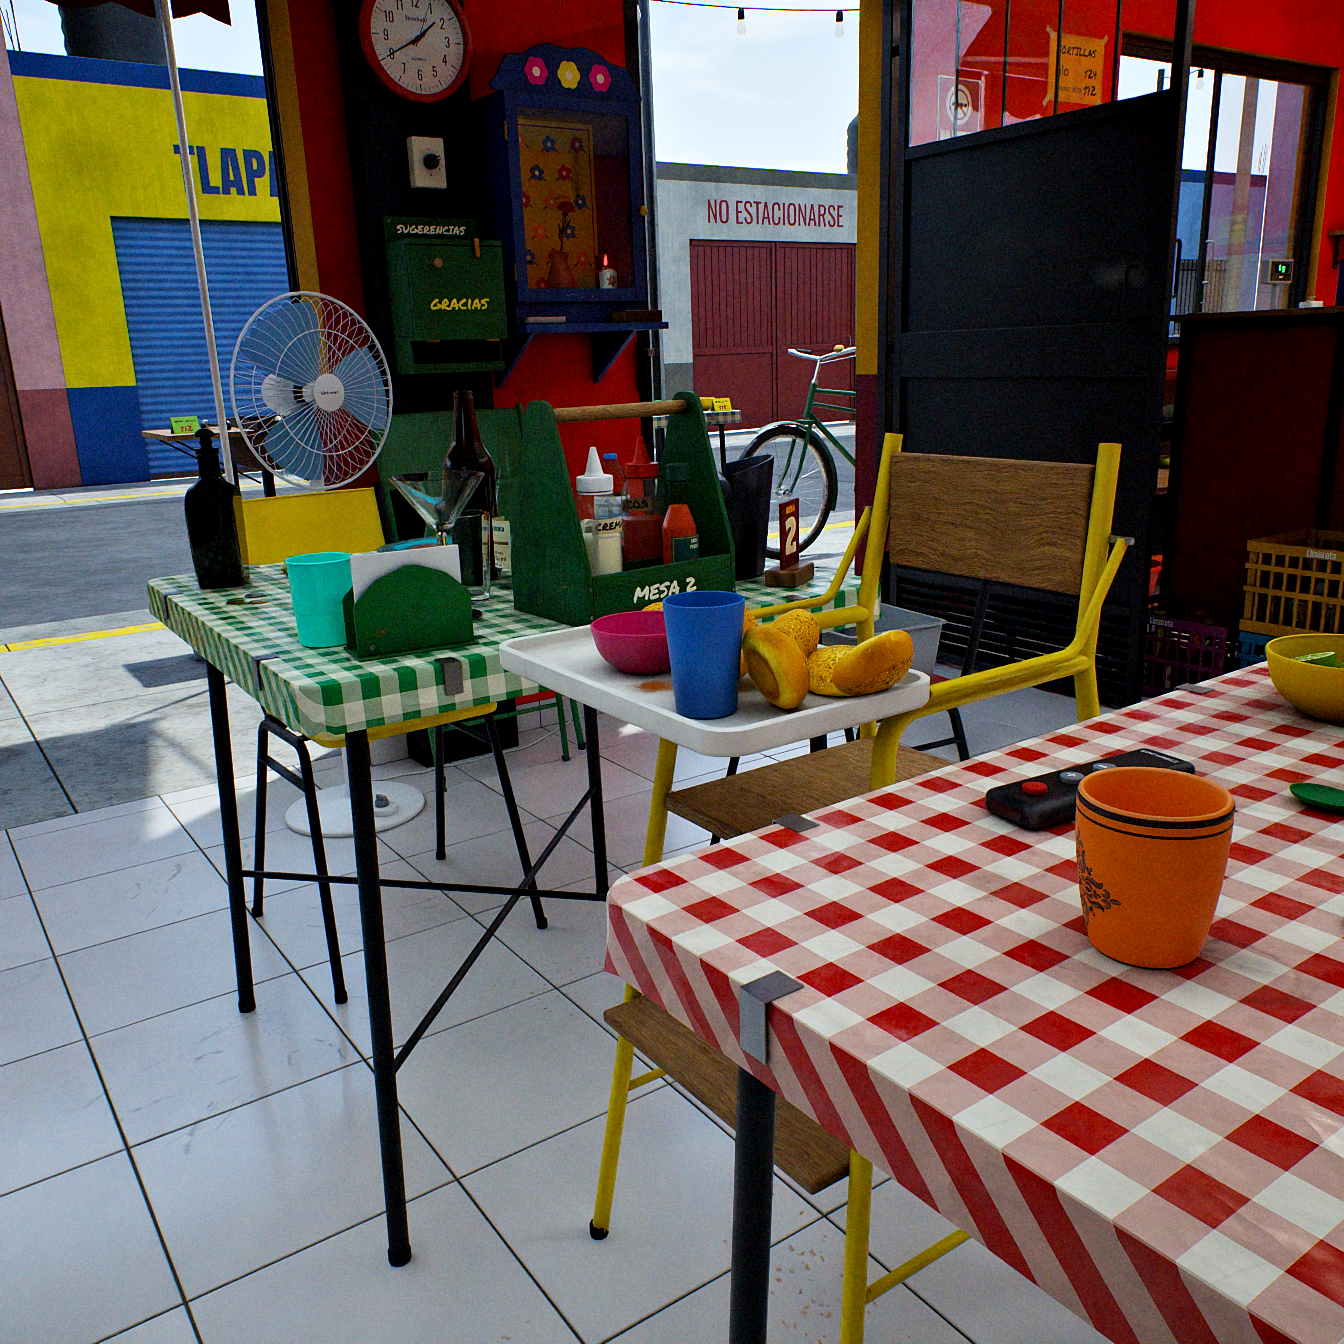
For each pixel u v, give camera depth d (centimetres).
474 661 126.6
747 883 71.0
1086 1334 128.9
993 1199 47.7
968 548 128.7
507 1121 167.7
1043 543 120.4
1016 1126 48.4
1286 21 478.5
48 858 264.5
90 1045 190.8
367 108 271.5
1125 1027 55.0
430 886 185.4
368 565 126.3
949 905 67.4
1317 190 522.1
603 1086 174.8
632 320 302.2
